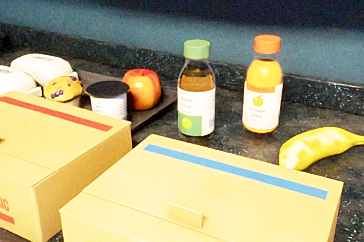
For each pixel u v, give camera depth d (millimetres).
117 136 510
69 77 702
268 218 360
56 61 829
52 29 1041
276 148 616
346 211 487
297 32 732
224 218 360
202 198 385
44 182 420
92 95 623
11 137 495
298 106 752
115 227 350
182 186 402
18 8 1073
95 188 400
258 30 766
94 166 483
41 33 1042
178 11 837
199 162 441
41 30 1054
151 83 707
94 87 651
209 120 617
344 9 682
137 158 449
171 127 678
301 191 395
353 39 692
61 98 679
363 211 488
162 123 692
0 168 435
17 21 1094
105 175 420
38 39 1056
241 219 359
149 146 472
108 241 356
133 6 889
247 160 445
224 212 367
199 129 616
